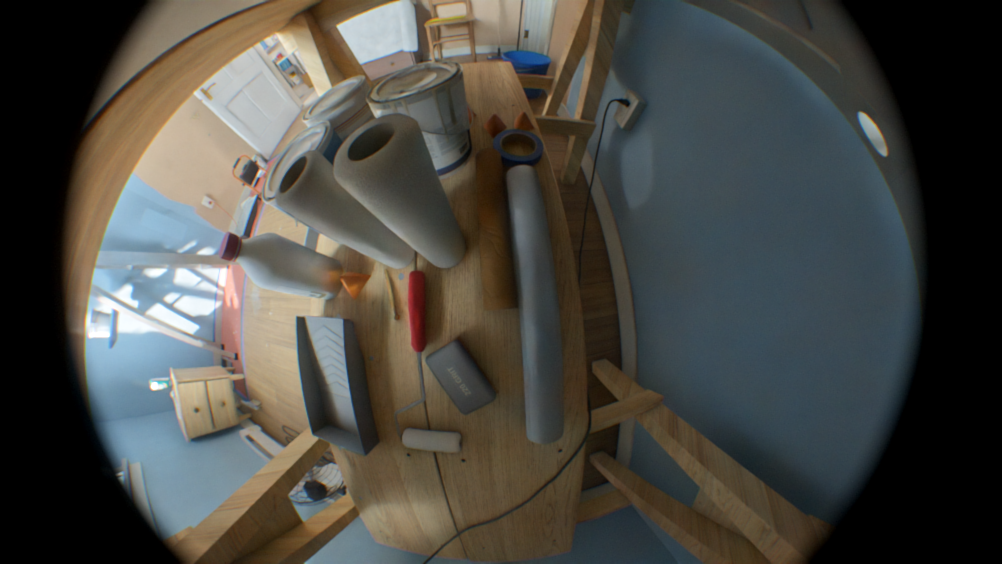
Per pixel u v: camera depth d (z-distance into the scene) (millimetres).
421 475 210
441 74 210
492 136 398
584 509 212
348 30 511
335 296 298
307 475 216
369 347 281
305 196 100
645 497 152
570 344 286
